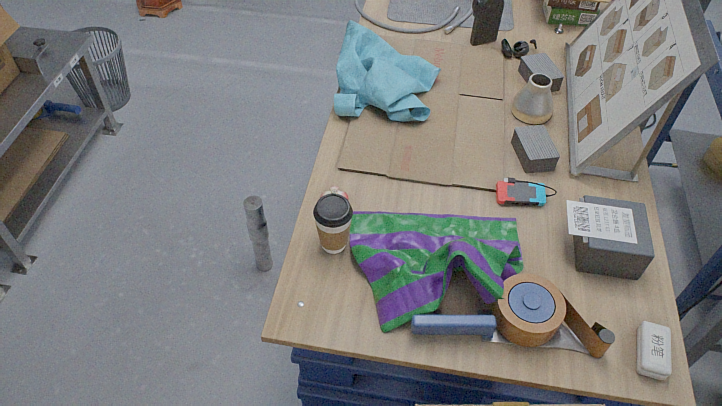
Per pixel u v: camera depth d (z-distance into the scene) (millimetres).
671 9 1071
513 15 1529
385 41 1377
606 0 1408
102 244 1904
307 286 976
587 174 1156
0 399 1559
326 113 2343
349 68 1266
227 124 2292
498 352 903
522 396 995
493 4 1356
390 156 1169
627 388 867
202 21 2762
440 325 884
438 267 949
